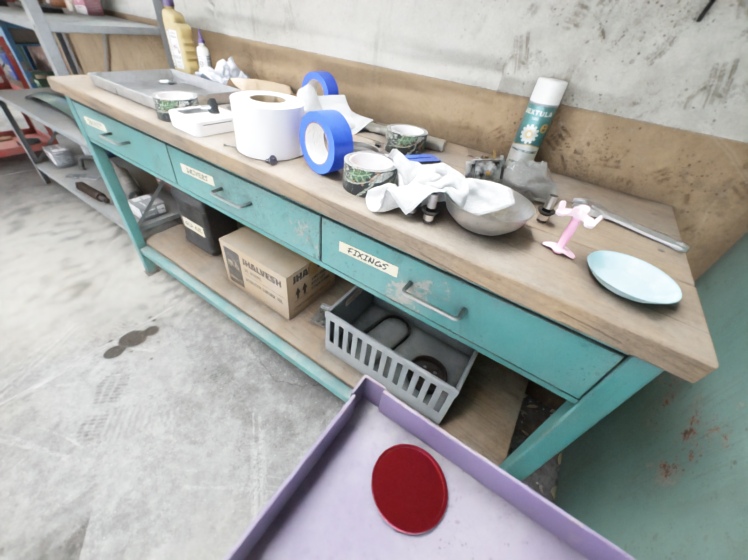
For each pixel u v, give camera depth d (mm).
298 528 298
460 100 873
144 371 1176
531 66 751
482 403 1022
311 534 296
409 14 840
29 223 1787
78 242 1704
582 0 652
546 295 432
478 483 344
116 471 927
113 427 1018
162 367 1196
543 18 698
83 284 1475
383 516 307
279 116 632
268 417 1093
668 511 521
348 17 933
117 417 1042
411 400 968
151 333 1306
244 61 1239
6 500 851
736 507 423
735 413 493
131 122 856
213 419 1069
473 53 803
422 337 1205
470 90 848
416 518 311
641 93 670
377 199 584
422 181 561
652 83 654
